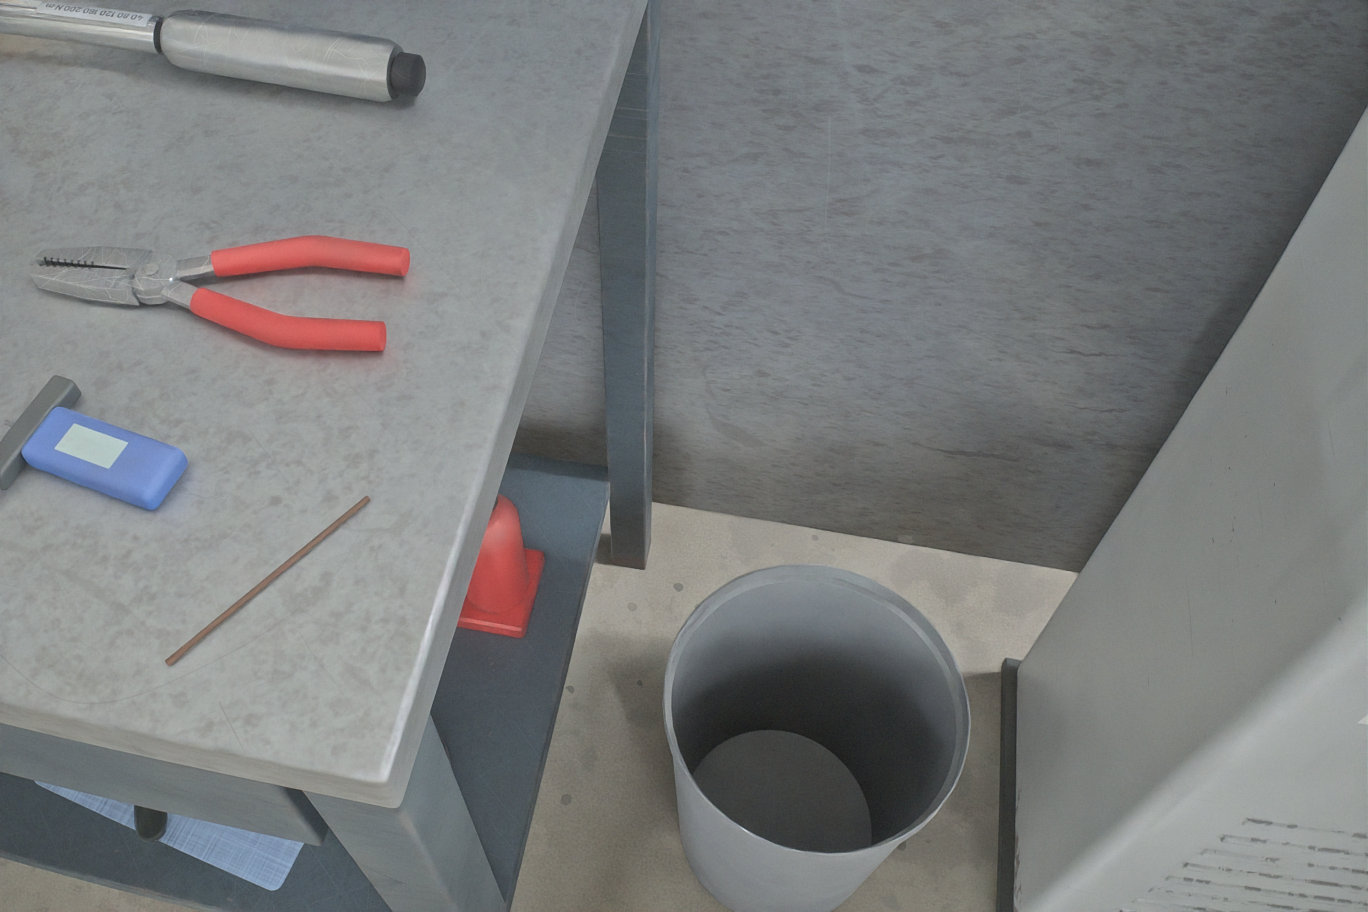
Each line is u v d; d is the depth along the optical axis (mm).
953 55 903
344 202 591
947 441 1299
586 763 1335
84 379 528
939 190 1013
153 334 542
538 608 1228
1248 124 896
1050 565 1463
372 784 423
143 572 470
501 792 1117
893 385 1239
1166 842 921
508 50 659
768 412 1322
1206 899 1010
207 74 651
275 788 506
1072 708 1115
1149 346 1116
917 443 1313
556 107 631
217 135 621
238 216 586
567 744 1348
